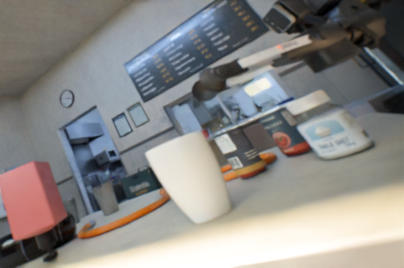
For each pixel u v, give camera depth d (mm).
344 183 231
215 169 301
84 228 596
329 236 153
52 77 4608
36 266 442
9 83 4619
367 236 139
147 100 3413
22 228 441
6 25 3284
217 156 2864
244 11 2805
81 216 3941
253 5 2779
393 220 143
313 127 338
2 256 514
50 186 498
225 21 2913
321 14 435
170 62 3265
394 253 130
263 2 2725
